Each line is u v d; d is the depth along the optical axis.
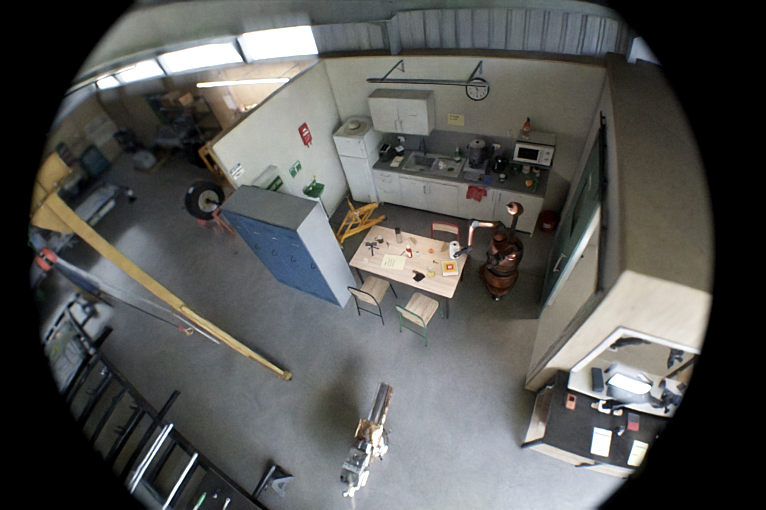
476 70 3.281
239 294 4.960
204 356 4.349
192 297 5.124
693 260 1.286
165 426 3.171
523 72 3.302
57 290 6.143
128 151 10.000
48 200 1.642
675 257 1.326
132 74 7.334
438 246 3.858
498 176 4.212
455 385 3.472
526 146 3.610
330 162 5.261
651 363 3.078
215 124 6.978
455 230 3.976
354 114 4.969
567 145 3.716
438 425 3.242
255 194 3.545
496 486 2.757
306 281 4.143
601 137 2.484
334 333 4.194
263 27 2.132
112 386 4.282
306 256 3.413
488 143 4.256
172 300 2.730
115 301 5.466
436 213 5.189
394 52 3.854
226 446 3.486
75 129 8.556
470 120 4.119
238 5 1.891
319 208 3.269
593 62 2.897
